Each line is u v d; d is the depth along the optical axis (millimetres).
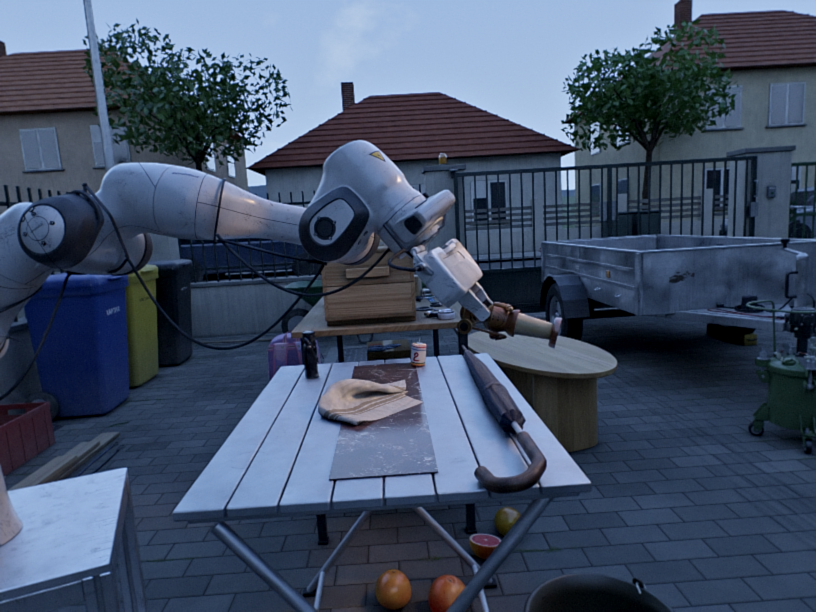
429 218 710
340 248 767
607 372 2267
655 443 2537
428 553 1795
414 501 771
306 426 1064
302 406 1186
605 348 4372
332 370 1473
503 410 961
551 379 2412
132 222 816
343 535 1930
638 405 3046
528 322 760
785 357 2469
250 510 765
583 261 4164
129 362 3964
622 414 2925
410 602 1567
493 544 1721
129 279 3839
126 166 816
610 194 5684
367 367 1471
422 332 5457
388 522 1997
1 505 928
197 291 5820
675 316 3300
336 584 1666
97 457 2746
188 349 4844
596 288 3907
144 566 1817
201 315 5860
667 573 1626
